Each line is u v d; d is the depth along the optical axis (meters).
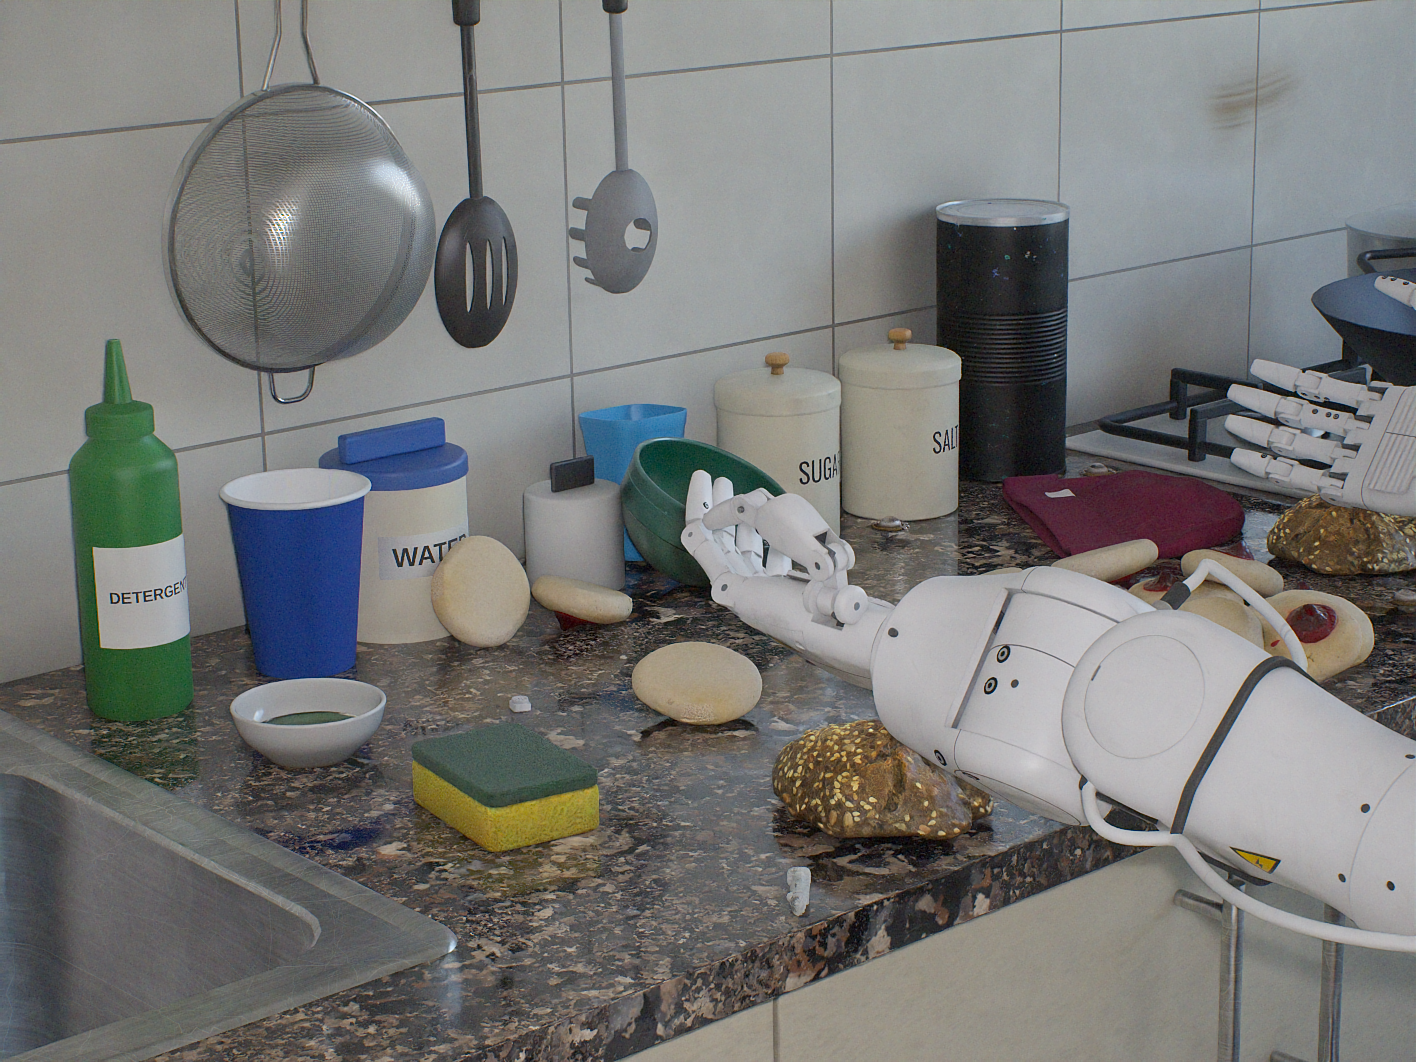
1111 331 2.281
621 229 1.815
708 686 1.560
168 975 1.407
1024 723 1.177
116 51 1.631
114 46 1.630
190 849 1.381
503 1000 1.207
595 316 1.912
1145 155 2.268
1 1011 1.529
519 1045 1.175
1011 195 2.170
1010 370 2.058
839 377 1.988
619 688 1.624
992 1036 1.450
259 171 1.711
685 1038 1.298
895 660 1.235
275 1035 1.177
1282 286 2.424
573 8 1.850
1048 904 1.460
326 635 1.646
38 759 1.514
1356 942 0.966
